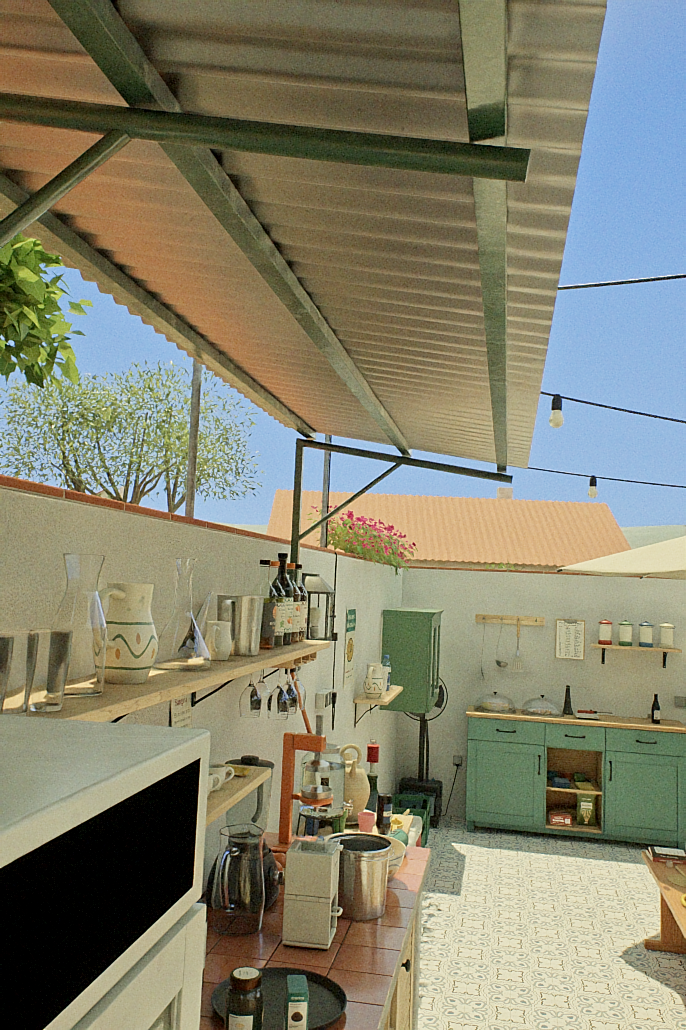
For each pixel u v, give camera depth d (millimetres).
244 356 2305
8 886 483
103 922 600
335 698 4304
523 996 4096
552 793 7040
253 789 2318
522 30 751
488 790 6734
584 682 7082
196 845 778
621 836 6562
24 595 1624
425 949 4559
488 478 3278
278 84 933
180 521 2391
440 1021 3826
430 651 6134
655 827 6495
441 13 758
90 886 579
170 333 2023
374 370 2158
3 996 483
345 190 1157
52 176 1325
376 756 4370
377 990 2063
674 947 4684
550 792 7044
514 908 5198
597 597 7117
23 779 590
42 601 1687
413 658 6151
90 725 805
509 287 1360
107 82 989
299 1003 1723
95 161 937
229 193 1160
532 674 7162
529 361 1787
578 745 6632
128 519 2053
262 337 2056
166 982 709
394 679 6163
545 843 6552
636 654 7027
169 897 717
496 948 4615
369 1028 1889
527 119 893
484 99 791
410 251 1305
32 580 1649
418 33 775
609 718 6846
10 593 1578
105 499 1944
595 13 724
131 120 923
